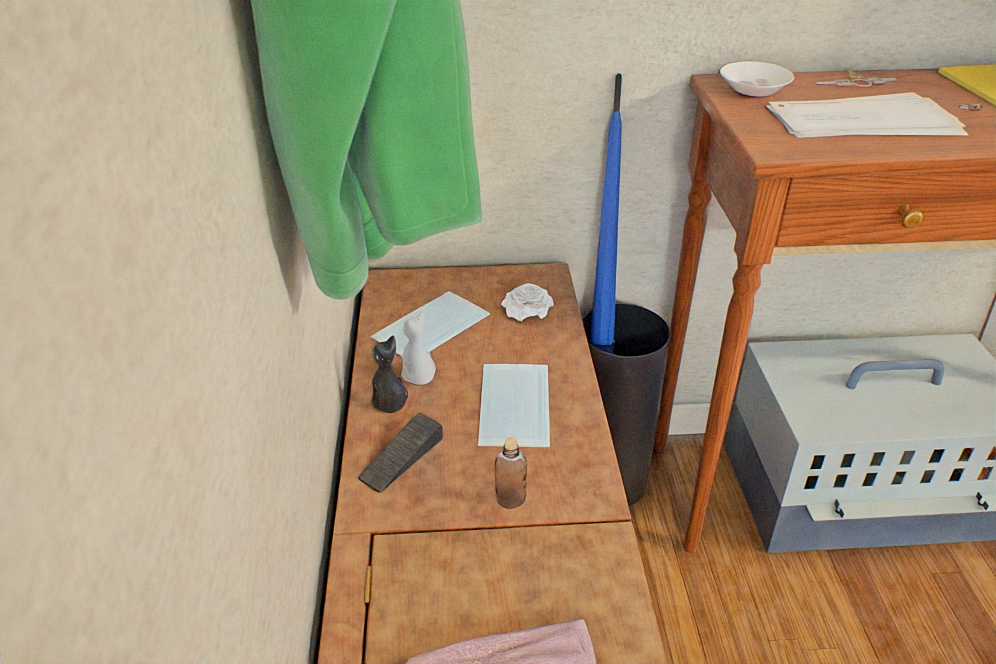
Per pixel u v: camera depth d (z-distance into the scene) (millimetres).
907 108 1186
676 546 1568
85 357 385
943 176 1100
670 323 1637
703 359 1699
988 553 1555
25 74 341
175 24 533
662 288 1586
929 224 1144
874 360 1565
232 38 675
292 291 882
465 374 1254
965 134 1127
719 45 1313
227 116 650
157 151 491
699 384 1739
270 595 728
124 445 426
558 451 1123
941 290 1634
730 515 1628
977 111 1198
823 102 1207
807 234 1140
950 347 1597
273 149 815
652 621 913
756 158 1071
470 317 1368
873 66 1351
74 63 386
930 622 1437
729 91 1261
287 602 796
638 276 1566
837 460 1415
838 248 1165
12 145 328
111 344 415
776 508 1499
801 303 1630
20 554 322
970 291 1641
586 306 1599
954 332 1701
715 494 1672
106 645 395
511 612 922
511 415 1175
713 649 1395
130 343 439
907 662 1376
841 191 1103
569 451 1123
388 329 1342
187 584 513
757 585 1498
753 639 1410
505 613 921
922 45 1335
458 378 1246
